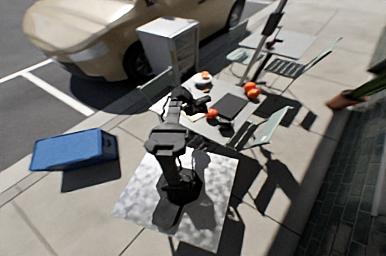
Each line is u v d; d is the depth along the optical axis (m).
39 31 1.513
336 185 1.119
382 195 0.828
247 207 1.171
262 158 1.401
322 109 1.722
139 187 0.611
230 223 1.114
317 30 2.853
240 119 0.841
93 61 1.494
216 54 2.473
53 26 1.453
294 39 1.346
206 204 0.567
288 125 1.608
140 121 1.705
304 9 3.478
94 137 1.253
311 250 0.922
